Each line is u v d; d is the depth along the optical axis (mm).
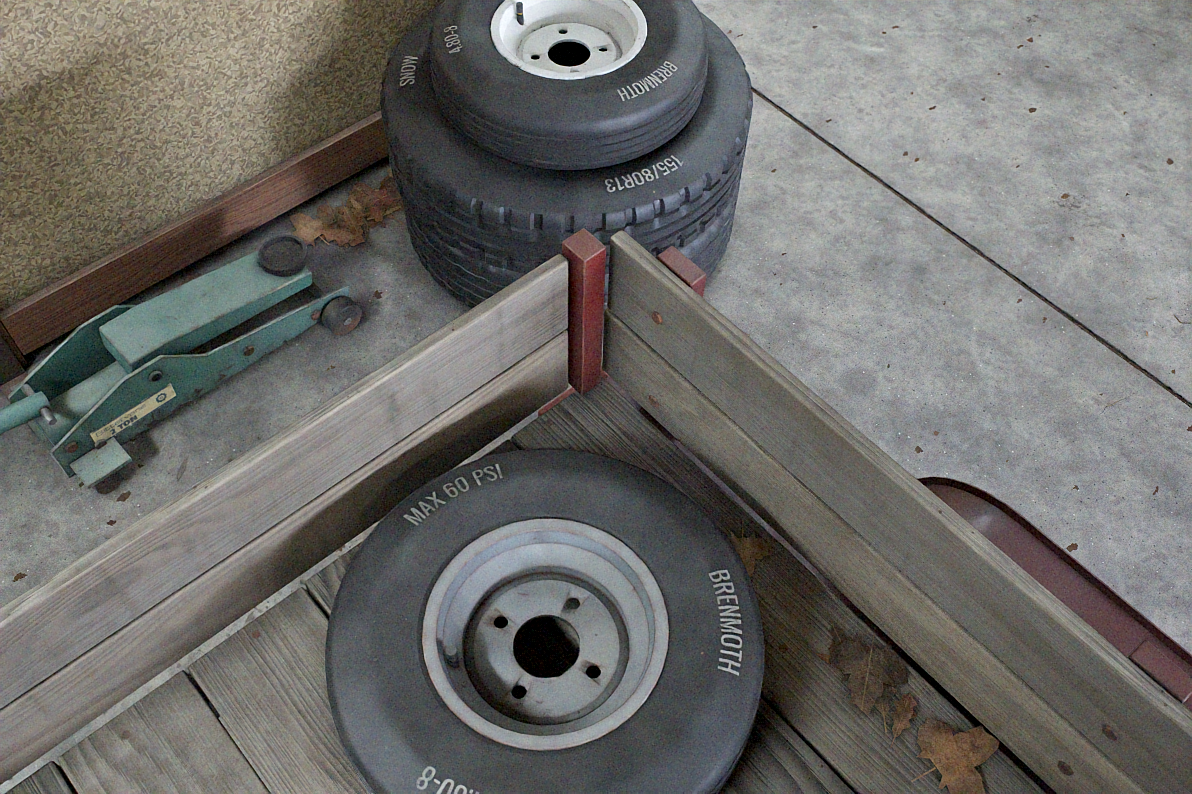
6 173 1574
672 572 1086
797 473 1124
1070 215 2039
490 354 1160
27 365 1803
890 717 1123
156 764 1082
